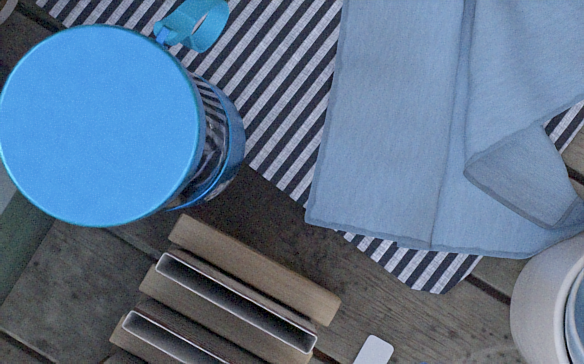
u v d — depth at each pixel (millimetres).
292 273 569
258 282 568
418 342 623
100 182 394
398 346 622
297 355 566
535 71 625
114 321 621
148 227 624
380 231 620
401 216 620
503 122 612
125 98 394
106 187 394
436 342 623
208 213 625
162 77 393
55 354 619
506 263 626
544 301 531
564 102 625
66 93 394
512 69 616
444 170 623
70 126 394
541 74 626
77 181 395
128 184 394
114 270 622
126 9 627
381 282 624
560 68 627
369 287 624
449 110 622
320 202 621
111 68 394
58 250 622
